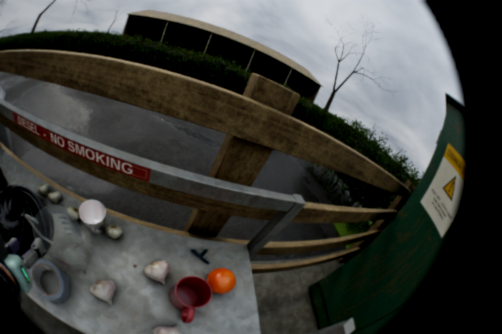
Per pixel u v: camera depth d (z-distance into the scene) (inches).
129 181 17.40
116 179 17.29
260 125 14.66
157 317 8.64
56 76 11.26
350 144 92.25
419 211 12.43
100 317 6.02
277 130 14.92
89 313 5.74
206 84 13.07
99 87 12.44
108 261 11.89
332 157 16.68
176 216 53.82
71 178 46.39
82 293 7.24
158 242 16.58
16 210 7.76
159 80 12.61
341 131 109.90
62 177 44.32
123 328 6.11
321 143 15.72
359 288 18.43
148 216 49.42
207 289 10.95
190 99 13.46
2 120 12.11
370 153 71.44
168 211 54.44
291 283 39.00
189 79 12.76
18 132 13.63
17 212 7.89
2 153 11.51
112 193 50.74
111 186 53.06
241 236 54.60
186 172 13.40
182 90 13.08
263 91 14.71
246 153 17.76
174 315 9.40
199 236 24.37
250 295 13.23
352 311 14.30
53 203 13.40
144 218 48.11
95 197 45.86
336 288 25.74
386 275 12.94
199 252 17.22
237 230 56.67
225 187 13.42
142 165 12.18
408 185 29.01
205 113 14.05
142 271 12.68
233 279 12.73
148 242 16.06
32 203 9.53
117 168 12.25
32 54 9.24
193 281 12.00
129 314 7.83
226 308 11.34
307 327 21.33
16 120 9.39
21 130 13.55
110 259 12.20
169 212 54.22
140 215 48.45
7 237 4.14
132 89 12.80
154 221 48.68
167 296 11.15
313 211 21.36
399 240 15.23
